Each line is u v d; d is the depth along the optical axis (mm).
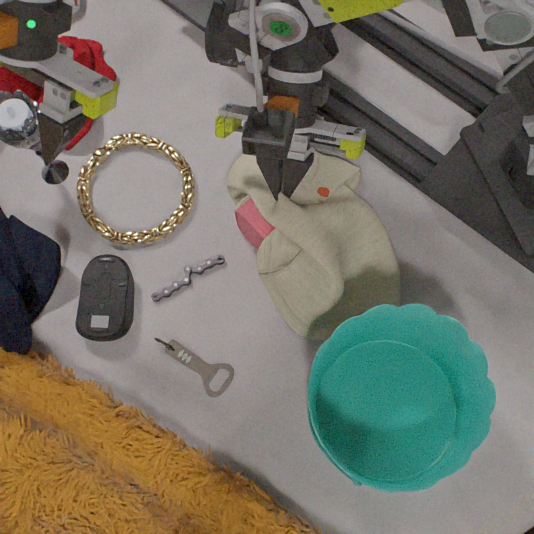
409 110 923
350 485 776
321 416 799
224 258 864
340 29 965
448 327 727
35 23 527
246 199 814
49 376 788
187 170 896
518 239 803
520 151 775
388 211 878
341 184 855
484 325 829
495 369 812
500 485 771
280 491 776
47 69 547
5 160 915
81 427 769
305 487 777
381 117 874
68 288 857
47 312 848
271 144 616
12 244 843
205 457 761
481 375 711
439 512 765
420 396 800
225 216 882
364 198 884
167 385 816
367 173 896
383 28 915
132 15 982
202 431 799
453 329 722
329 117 904
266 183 832
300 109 721
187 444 772
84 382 782
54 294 855
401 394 802
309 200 826
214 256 865
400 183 890
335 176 859
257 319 839
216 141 916
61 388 787
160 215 885
